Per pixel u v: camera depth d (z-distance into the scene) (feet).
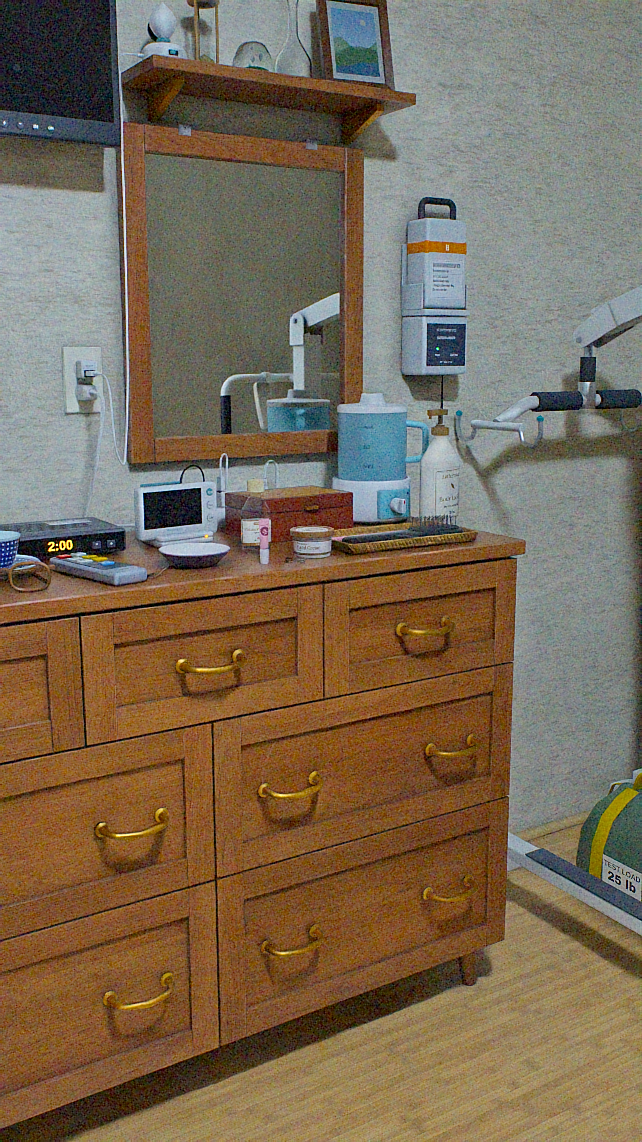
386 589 5.587
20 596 4.655
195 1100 5.641
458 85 7.169
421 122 7.063
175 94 5.854
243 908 5.437
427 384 7.435
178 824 5.186
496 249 7.561
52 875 4.880
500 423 7.149
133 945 5.163
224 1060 5.959
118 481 6.357
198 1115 5.530
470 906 6.327
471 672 5.995
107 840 4.998
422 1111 5.553
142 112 6.074
